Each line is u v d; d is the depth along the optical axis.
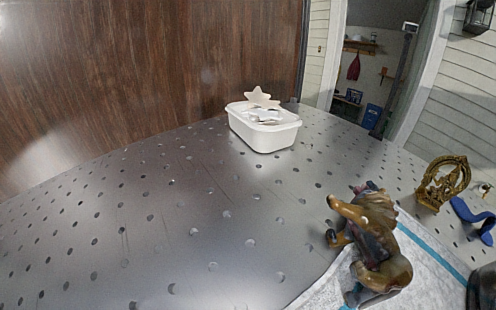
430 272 0.061
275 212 0.182
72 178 0.205
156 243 0.136
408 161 0.270
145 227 0.152
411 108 0.706
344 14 0.859
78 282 0.068
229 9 0.290
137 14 0.181
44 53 0.093
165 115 0.365
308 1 0.368
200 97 0.404
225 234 0.156
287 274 0.114
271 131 0.249
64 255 0.084
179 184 0.221
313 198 0.198
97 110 0.235
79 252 0.096
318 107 1.552
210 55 0.349
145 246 0.130
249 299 0.095
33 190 0.146
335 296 0.084
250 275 0.116
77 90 0.181
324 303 0.081
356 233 0.116
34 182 0.155
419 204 0.151
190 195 0.204
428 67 0.464
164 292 0.092
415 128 0.726
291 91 0.646
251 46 0.402
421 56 0.533
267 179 0.235
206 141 0.337
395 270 0.059
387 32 1.287
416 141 0.744
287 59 0.523
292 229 0.159
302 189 0.215
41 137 0.150
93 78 0.196
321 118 0.501
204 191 0.212
